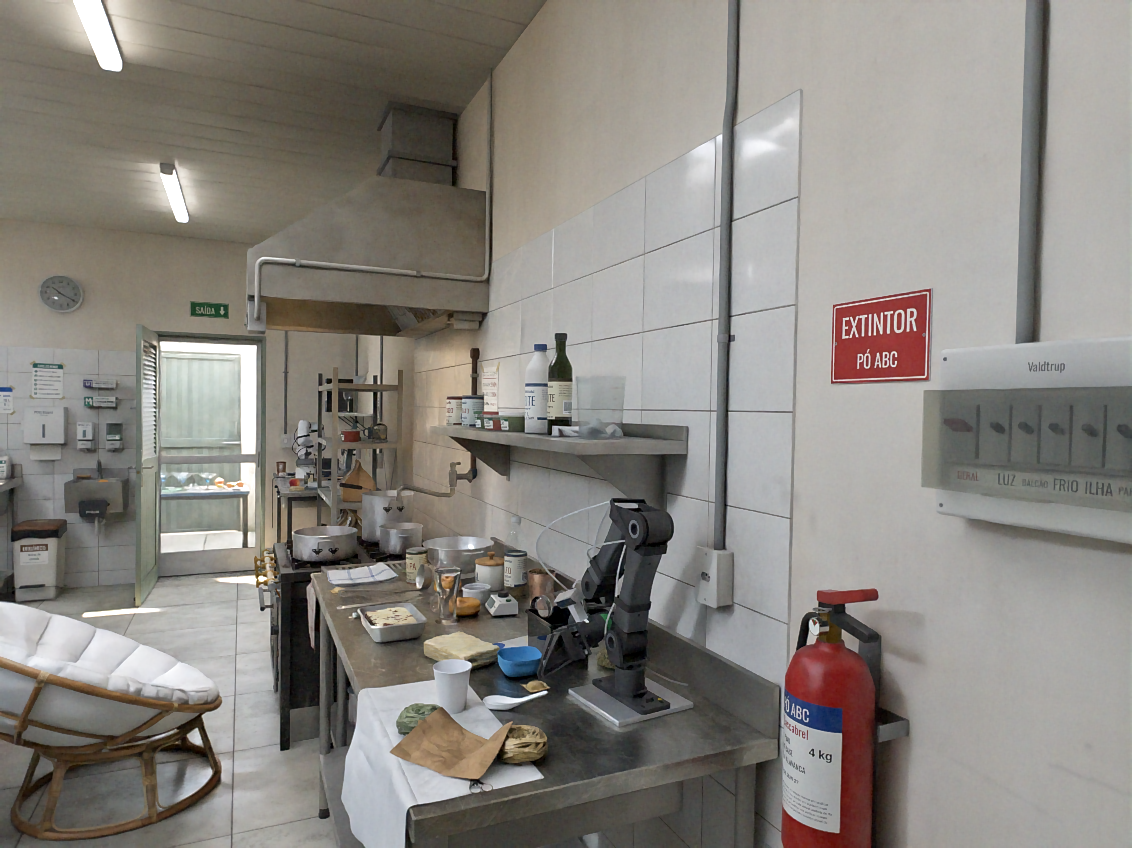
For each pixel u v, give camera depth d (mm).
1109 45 864
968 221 1030
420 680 1628
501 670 1699
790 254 1353
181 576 6216
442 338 3699
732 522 1509
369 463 5836
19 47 2858
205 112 3467
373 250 2810
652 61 1829
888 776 1152
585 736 1362
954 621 1047
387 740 1327
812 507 1309
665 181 1755
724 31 1555
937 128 1077
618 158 1992
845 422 1238
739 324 1491
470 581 2566
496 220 2946
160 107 3417
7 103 3399
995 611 991
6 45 2844
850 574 1226
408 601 2289
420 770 1222
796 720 1122
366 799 1331
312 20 2622
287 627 3109
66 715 2277
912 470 1114
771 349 1401
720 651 1544
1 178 4548
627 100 1947
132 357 5922
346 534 3276
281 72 3037
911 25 1120
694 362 1639
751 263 1457
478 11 2545
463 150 3393
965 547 1032
